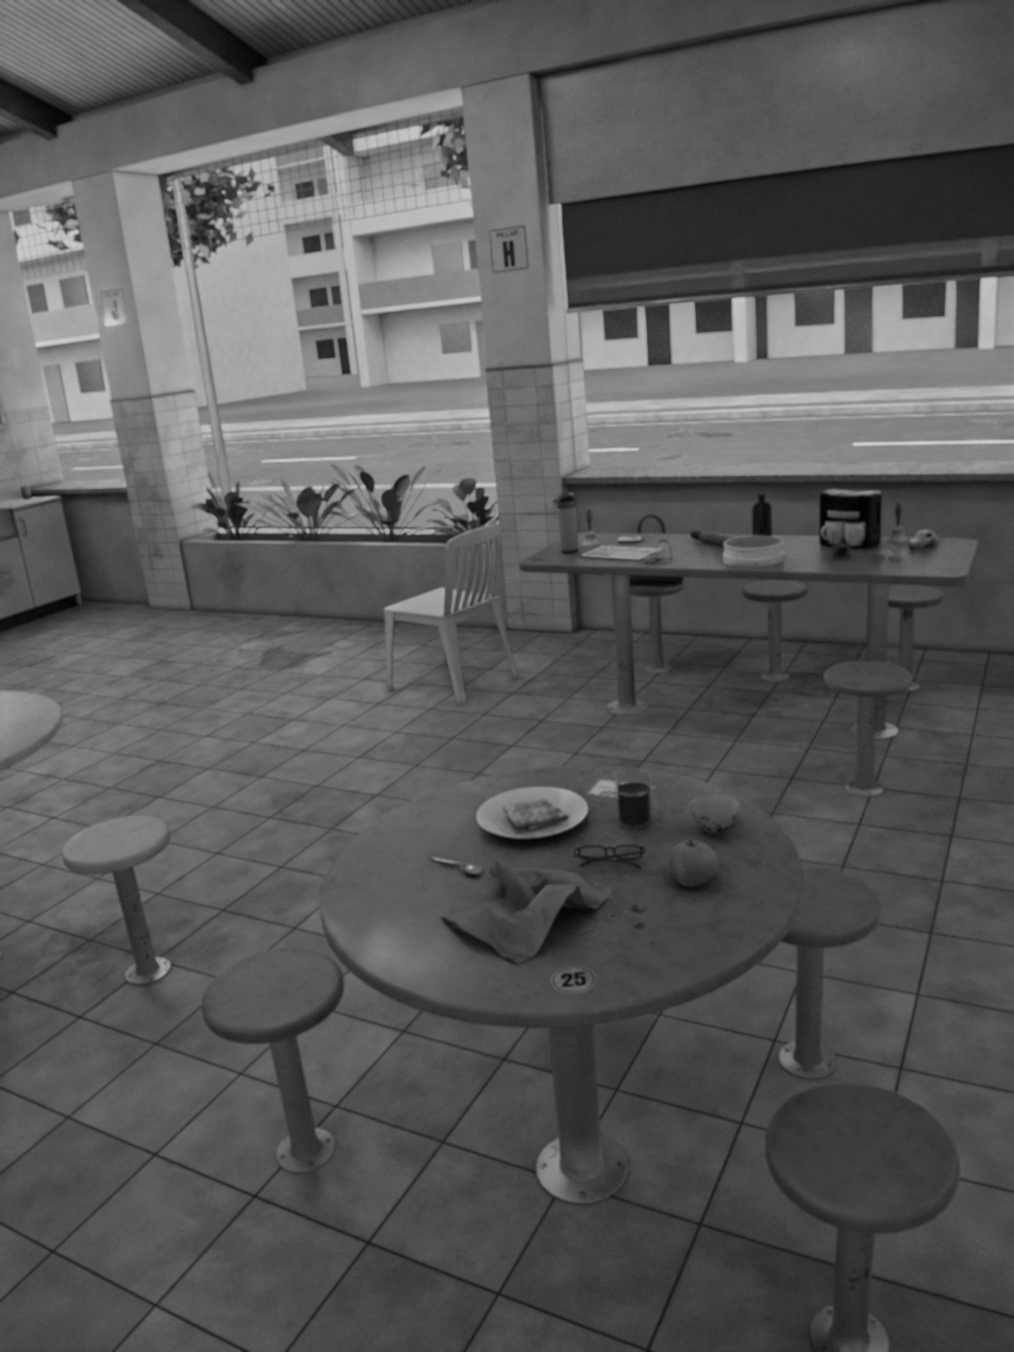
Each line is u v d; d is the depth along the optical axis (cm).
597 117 503.8
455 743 451.7
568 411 568.9
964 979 264.4
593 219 524.8
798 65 455.0
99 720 523.7
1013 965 267.7
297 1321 186.8
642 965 160.2
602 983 156.8
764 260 493.0
